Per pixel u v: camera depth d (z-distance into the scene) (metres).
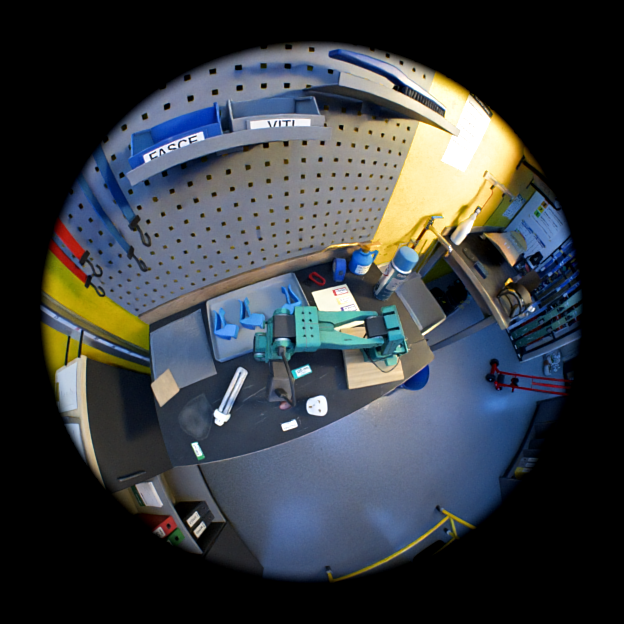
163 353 0.414
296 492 0.816
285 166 0.267
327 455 0.969
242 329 0.475
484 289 0.624
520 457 0.641
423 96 0.109
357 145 0.261
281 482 0.848
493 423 1.007
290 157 0.253
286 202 0.346
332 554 0.501
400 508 0.721
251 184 0.286
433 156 0.320
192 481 0.682
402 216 0.551
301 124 0.132
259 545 0.519
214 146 0.119
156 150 0.087
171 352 0.418
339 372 0.445
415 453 0.961
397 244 0.719
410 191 0.443
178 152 0.103
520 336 1.486
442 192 0.478
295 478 0.872
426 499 0.733
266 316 0.499
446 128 0.144
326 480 0.874
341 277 0.558
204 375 0.406
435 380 1.250
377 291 0.541
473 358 1.357
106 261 0.211
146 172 0.098
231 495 0.743
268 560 0.430
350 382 0.417
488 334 1.509
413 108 0.117
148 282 0.332
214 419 0.358
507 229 1.166
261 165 0.248
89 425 0.224
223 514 0.635
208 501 0.626
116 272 0.248
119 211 0.164
